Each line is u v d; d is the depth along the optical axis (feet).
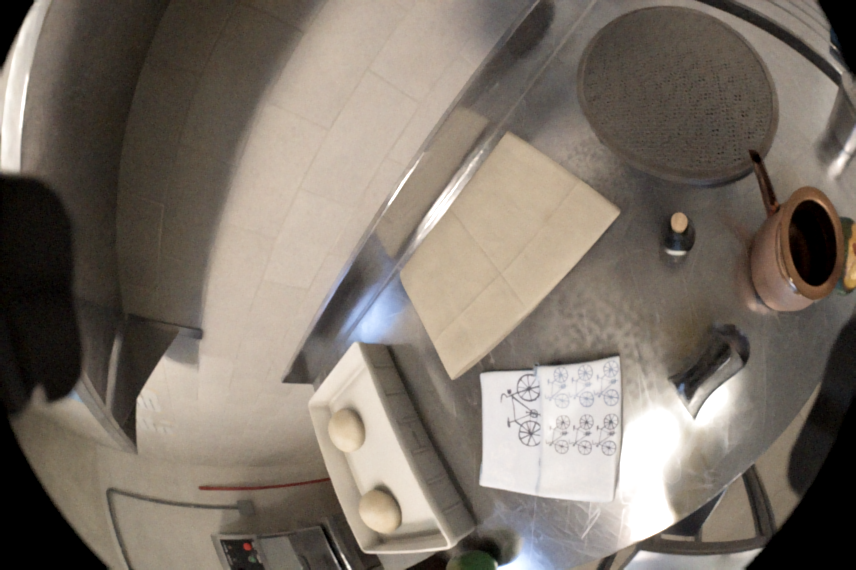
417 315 1.639
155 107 0.733
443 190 1.658
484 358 1.248
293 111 1.084
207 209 1.136
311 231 1.511
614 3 1.052
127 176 0.799
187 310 1.387
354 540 3.713
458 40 1.177
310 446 4.026
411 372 1.553
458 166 1.594
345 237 1.641
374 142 1.358
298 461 4.588
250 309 1.636
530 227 1.235
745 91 0.508
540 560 0.626
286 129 1.119
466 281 1.423
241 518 2.815
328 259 1.684
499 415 1.065
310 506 4.001
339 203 1.488
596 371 0.829
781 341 0.336
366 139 1.329
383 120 1.304
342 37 0.971
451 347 1.356
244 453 3.326
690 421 0.531
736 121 0.559
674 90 0.783
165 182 0.940
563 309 1.046
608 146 1.012
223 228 1.239
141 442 2.018
